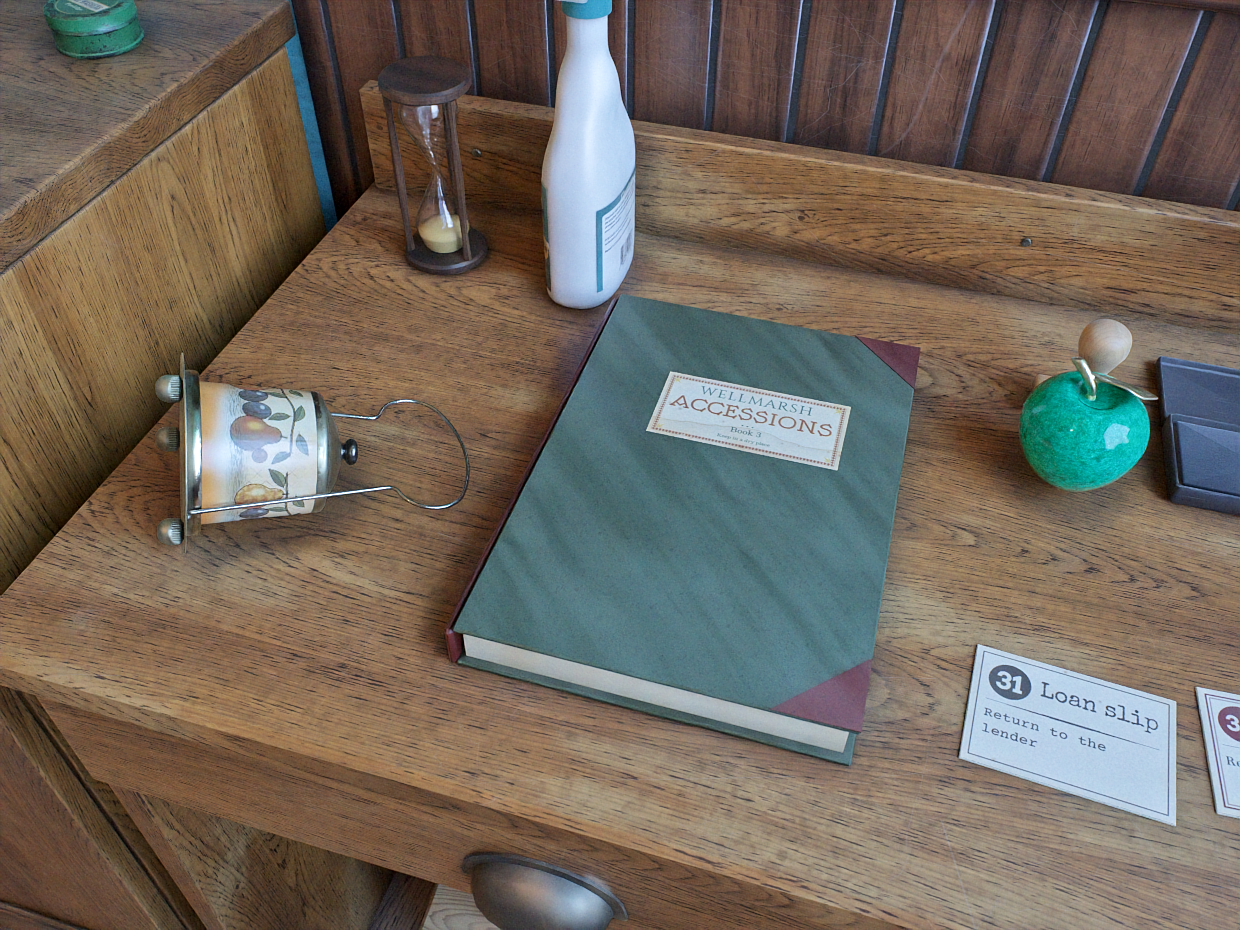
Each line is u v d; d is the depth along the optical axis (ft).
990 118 2.533
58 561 2.052
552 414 2.371
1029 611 1.999
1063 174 2.576
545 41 2.721
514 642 1.798
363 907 3.959
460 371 2.471
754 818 1.698
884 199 2.624
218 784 2.023
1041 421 2.085
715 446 2.144
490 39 2.758
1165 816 1.705
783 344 2.381
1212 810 1.719
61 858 2.981
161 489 2.191
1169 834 1.689
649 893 1.807
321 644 1.924
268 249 2.993
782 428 2.184
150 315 2.562
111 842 2.873
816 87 2.603
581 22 2.252
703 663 1.773
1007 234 2.595
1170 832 1.691
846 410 2.226
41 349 2.245
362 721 1.813
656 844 1.670
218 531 2.112
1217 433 2.289
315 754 1.781
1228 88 2.342
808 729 1.750
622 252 2.638
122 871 2.952
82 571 2.035
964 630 1.966
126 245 2.430
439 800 1.758
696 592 1.879
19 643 1.916
